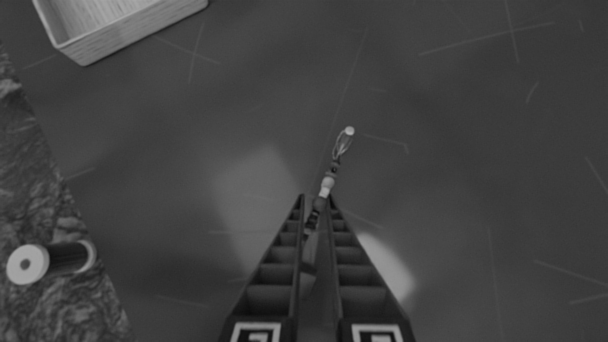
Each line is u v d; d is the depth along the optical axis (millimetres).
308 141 244
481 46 267
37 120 249
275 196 232
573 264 220
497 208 230
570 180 236
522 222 227
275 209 229
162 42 267
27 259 182
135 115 249
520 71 261
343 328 93
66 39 256
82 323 210
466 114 250
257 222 227
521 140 244
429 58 264
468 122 248
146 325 209
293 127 247
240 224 226
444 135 245
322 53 265
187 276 217
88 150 241
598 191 234
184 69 260
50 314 211
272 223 227
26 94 254
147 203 230
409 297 214
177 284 215
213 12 275
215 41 267
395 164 239
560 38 269
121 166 238
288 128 246
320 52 265
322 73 260
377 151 242
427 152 241
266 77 258
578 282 217
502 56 264
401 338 88
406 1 279
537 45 267
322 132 246
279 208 230
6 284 216
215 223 227
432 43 268
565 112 251
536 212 229
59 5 273
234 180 235
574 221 228
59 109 250
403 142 244
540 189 234
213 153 241
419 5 278
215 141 243
